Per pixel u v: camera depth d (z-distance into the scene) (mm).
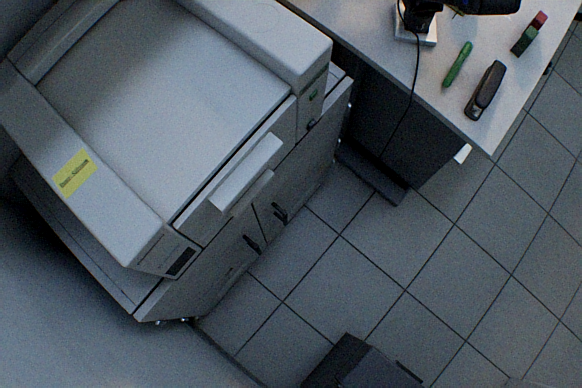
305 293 1537
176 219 662
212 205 662
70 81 632
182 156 604
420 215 1600
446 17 952
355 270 1556
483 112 897
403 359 1484
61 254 946
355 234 1584
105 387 575
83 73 635
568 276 1544
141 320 786
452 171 1638
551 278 1544
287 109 644
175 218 656
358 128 1459
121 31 652
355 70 1040
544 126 1687
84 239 813
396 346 1495
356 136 1524
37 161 556
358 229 1588
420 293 1537
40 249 845
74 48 646
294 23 602
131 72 634
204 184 610
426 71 917
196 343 1284
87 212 540
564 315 1509
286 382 1466
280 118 646
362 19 945
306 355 1489
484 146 880
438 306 1526
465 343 1494
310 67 595
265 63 626
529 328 1501
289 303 1529
